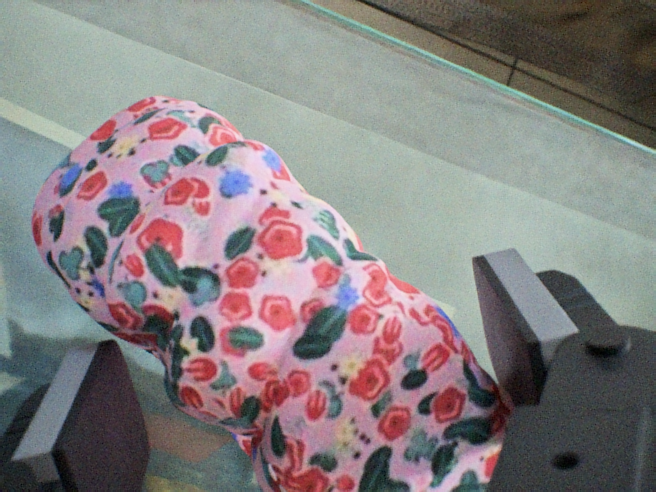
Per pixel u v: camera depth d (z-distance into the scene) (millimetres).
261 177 130
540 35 1107
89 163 145
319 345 124
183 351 123
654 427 90
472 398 132
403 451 128
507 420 135
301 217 128
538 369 115
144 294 125
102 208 135
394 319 127
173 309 125
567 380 102
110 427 136
